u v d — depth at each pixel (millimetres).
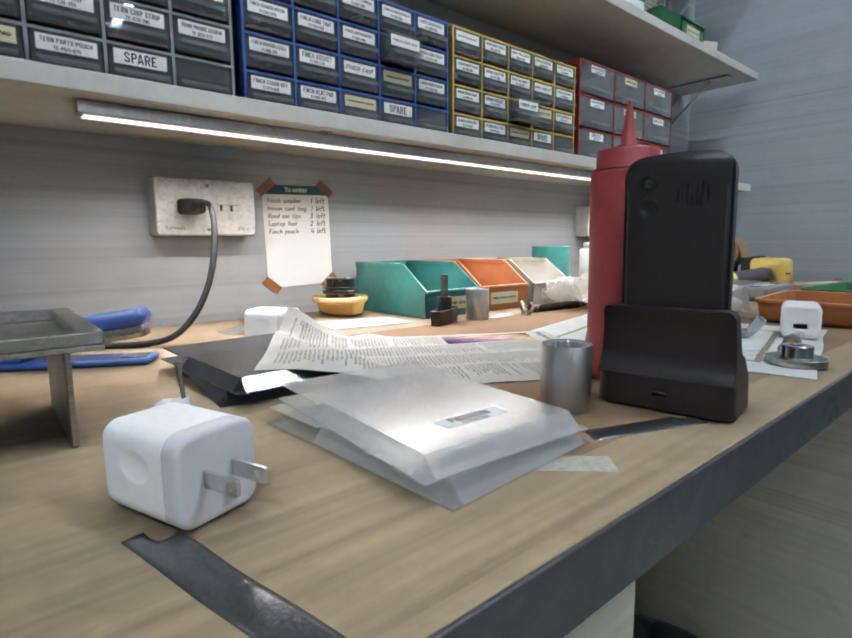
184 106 501
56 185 604
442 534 194
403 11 707
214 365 383
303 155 784
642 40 1096
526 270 1009
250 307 763
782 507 864
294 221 793
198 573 169
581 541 189
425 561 177
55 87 437
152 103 489
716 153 310
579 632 248
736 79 1365
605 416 323
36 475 245
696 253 320
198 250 710
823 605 832
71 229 617
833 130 1312
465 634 151
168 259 687
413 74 726
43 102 483
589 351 325
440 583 166
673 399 323
